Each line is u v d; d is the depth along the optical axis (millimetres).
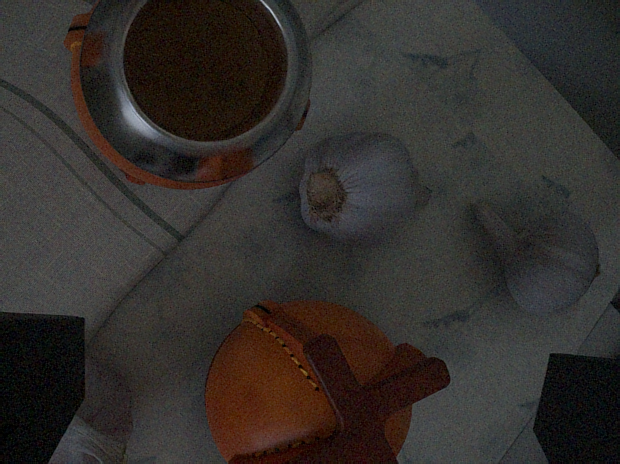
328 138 362
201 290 368
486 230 405
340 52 394
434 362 283
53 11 350
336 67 393
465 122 414
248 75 330
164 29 324
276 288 379
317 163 353
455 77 413
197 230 368
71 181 350
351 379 274
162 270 363
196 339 366
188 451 362
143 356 358
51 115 348
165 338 362
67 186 349
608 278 439
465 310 409
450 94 412
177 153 262
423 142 406
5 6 343
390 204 341
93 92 258
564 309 393
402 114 403
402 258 399
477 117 416
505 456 437
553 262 364
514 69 425
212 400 321
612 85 716
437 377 283
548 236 370
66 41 277
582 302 432
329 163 348
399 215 345
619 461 68
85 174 352
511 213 420
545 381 86
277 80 274
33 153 345
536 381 421
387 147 336
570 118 435
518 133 424
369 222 343
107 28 253
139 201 358
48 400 75
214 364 331
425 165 406
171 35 327
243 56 328
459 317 408
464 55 416
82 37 262
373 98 398
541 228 378
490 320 413
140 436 356
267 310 323
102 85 255
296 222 383
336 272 388
